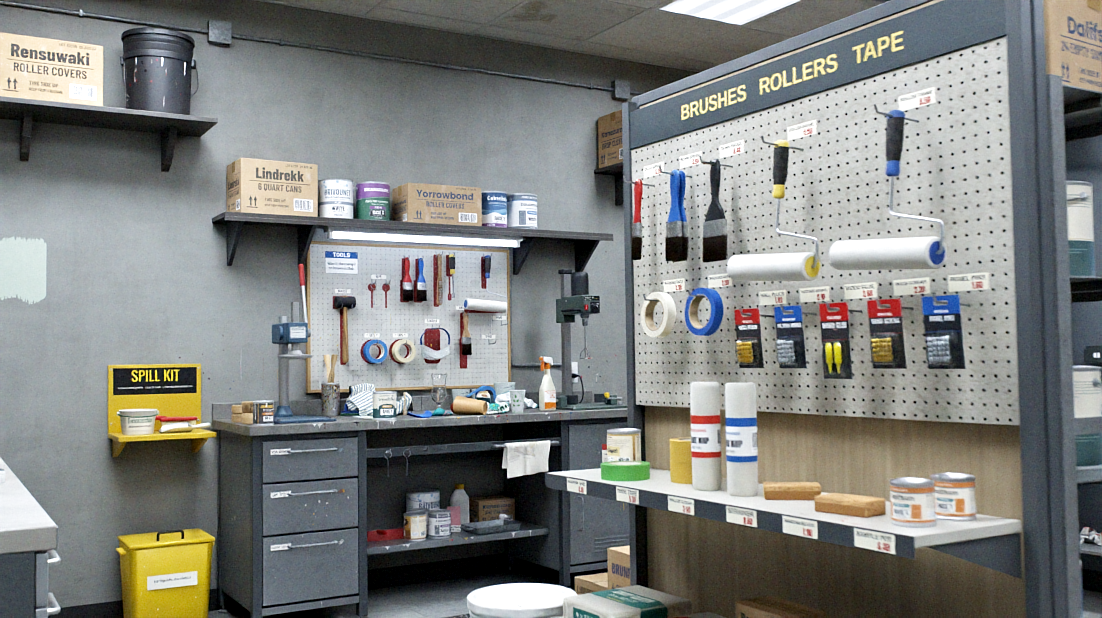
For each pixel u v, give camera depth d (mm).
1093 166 4993
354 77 5304
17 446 4450
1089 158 5010
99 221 4657
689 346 2578
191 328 4839
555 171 5894
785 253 2183
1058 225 1822
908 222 2008
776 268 2174
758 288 2367
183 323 4822
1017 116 1800
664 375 2664
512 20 5431
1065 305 1822
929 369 1962
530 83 5835
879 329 1972
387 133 5382
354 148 5287
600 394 5513
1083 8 1954
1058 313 1811
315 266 5128
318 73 5207
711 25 5560
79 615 4540
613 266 6068
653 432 2752
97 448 4611
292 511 4405
